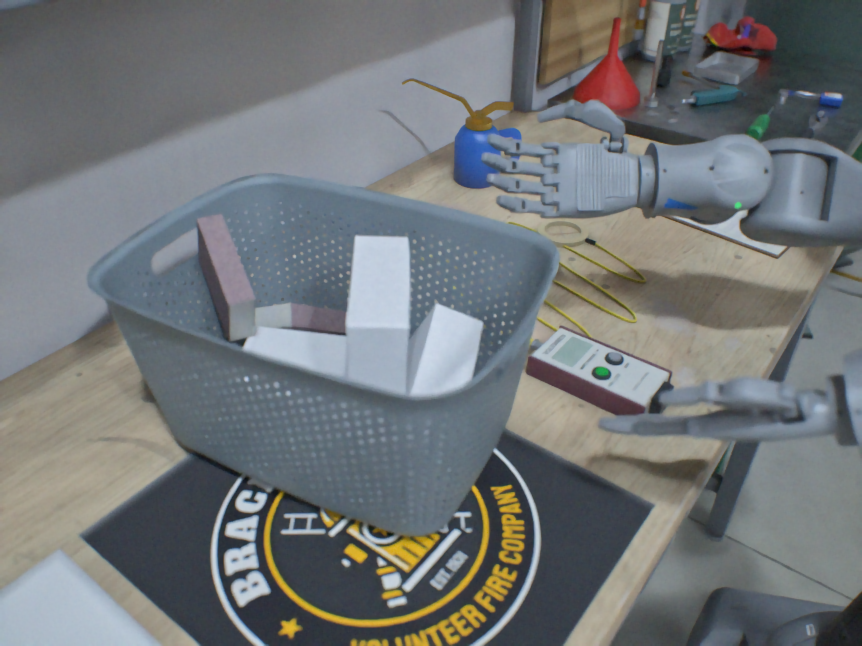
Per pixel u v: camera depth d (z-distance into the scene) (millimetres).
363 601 606
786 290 990
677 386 828
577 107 723
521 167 745
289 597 609
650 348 885
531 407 799
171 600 605
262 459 644
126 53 822
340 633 583
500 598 609
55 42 754
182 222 714
